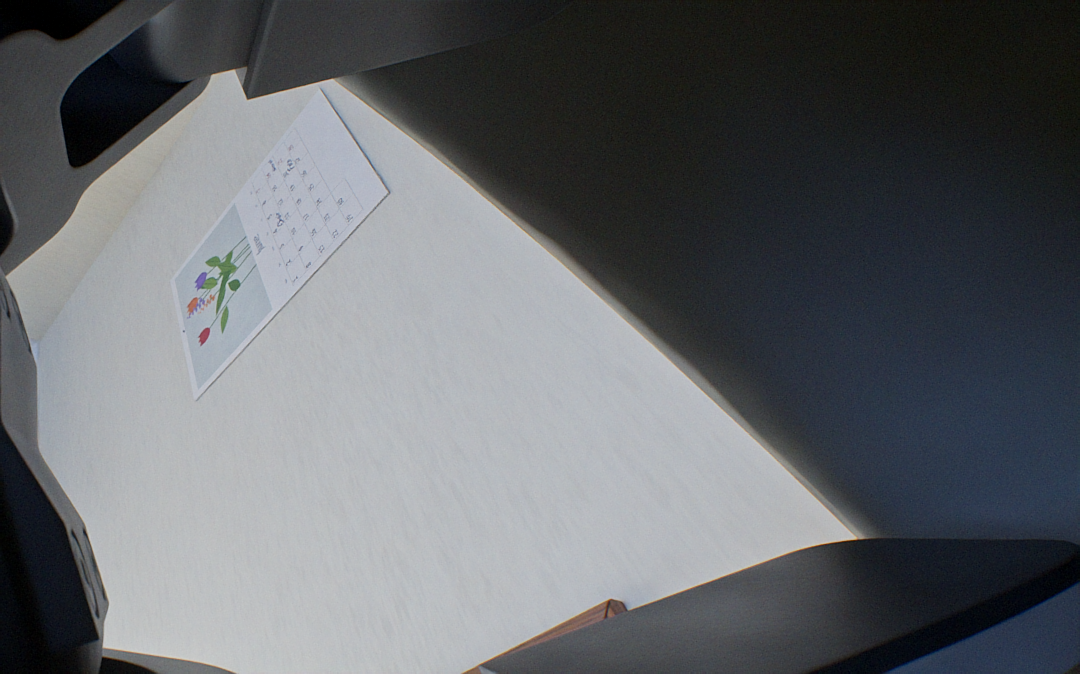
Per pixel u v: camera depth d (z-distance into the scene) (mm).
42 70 53
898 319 80
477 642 583
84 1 54
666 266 95
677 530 486
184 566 978
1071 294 70
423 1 70
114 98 74
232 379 1027
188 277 1243
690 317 94
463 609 603
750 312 89
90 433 1400
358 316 838
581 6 91
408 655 634
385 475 725
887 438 81
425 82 104
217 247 1187
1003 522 74
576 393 579
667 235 94
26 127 58
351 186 924
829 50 80
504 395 636
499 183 105
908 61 76
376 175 887
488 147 104
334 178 962
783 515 439
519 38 96
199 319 1160
